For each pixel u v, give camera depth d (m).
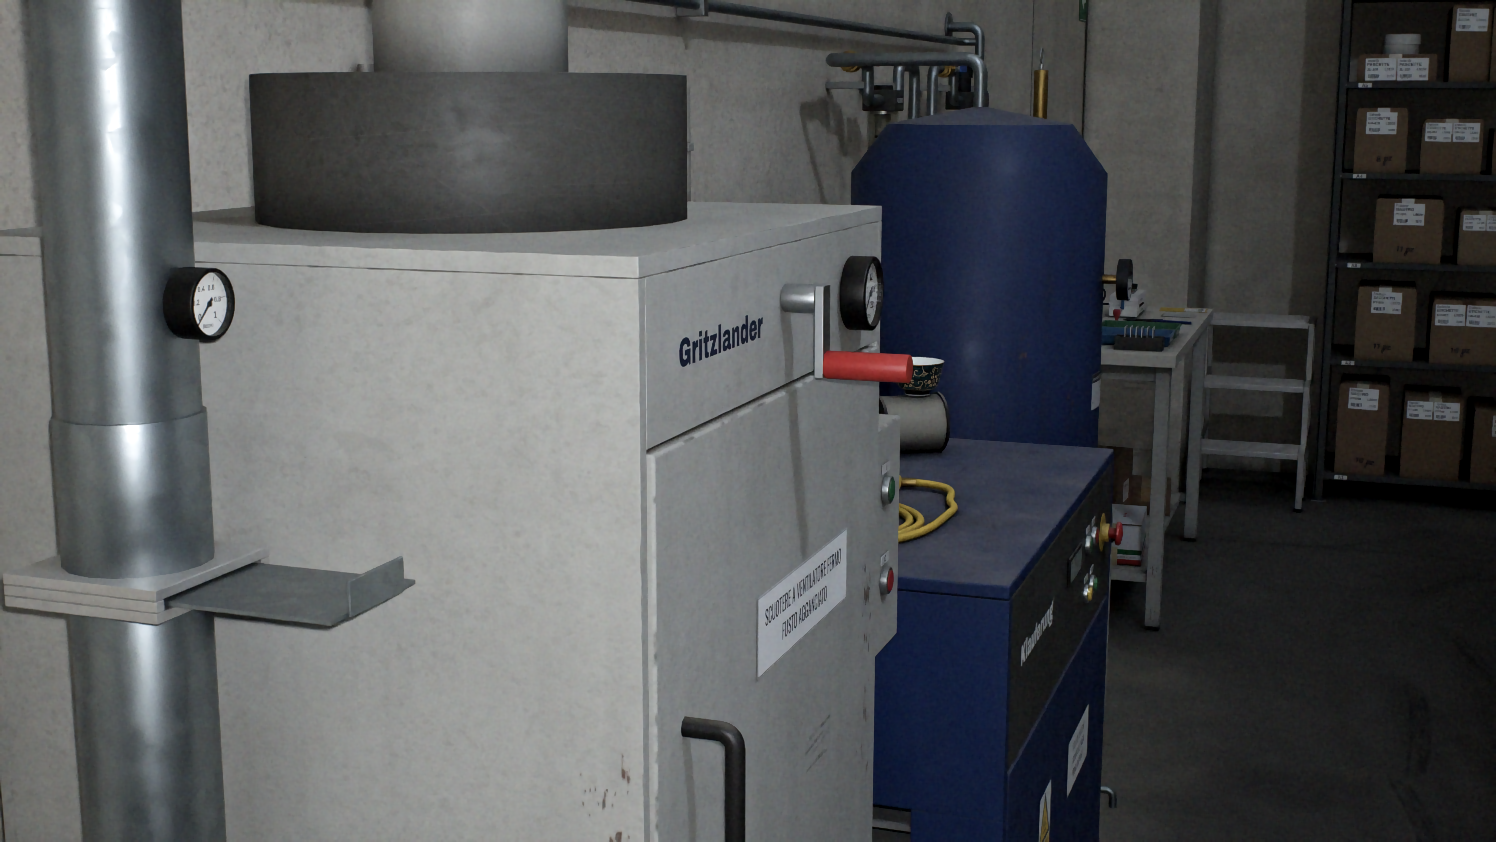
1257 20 7.555
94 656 1.223
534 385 1.214
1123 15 6.988
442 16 1.442
